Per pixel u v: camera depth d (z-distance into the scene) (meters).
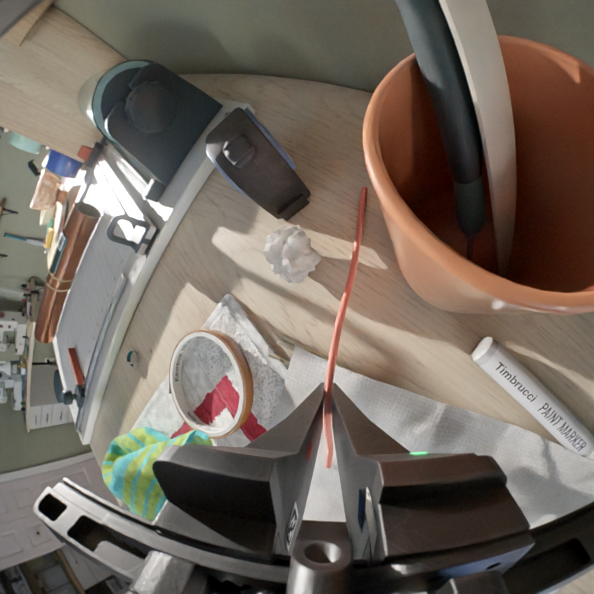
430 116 0.066
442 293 0.065
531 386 0.085
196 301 0.199
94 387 0.252
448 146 0.057
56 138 0.328
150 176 0.240
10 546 0.577
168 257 0.224
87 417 0.262
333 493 0.127
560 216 0.063
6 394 1.383
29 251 1.330
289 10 0.111
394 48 0.105
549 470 0.078
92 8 0.156
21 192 1.070
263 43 0.160
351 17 0.097
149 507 0.159
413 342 0.127
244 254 0.182
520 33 0.051
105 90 0.133
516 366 0.091
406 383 0.125
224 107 0.203
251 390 0.156
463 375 0.113
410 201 0.108
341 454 0.079
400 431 0.117
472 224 0.074
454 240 0.118
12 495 0.910
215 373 0.175
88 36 0.238
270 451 0.058
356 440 0.066
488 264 0.109
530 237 0.087
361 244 0.146
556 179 0.059
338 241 0.152
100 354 0.247
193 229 0.213
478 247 0.112
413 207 0.117
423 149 0.081
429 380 0.120
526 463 0.087
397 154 0.070
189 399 0.185
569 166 0.050
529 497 0.082
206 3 0.126
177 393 0.182
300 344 0.154
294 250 0.133
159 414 0.201
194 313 0.198
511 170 0.059
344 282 0.147
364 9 0.087
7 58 0.148
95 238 0.296
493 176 0.056
